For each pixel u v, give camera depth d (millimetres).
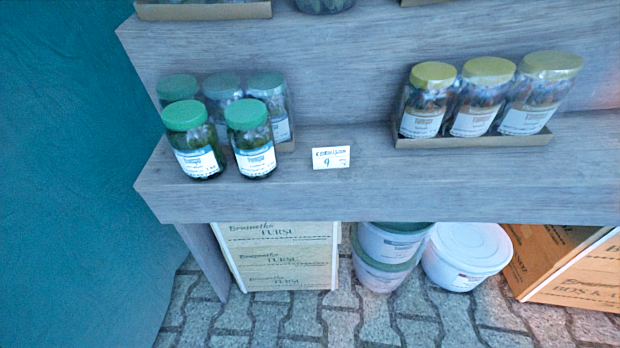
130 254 977
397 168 680
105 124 868
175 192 713
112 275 888
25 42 679
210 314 1214
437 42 654
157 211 770
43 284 708
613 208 695
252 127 577
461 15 620
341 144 752
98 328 864
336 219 772
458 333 1126
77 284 785
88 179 825
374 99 753
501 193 675
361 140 758
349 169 688
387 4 686
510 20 628
